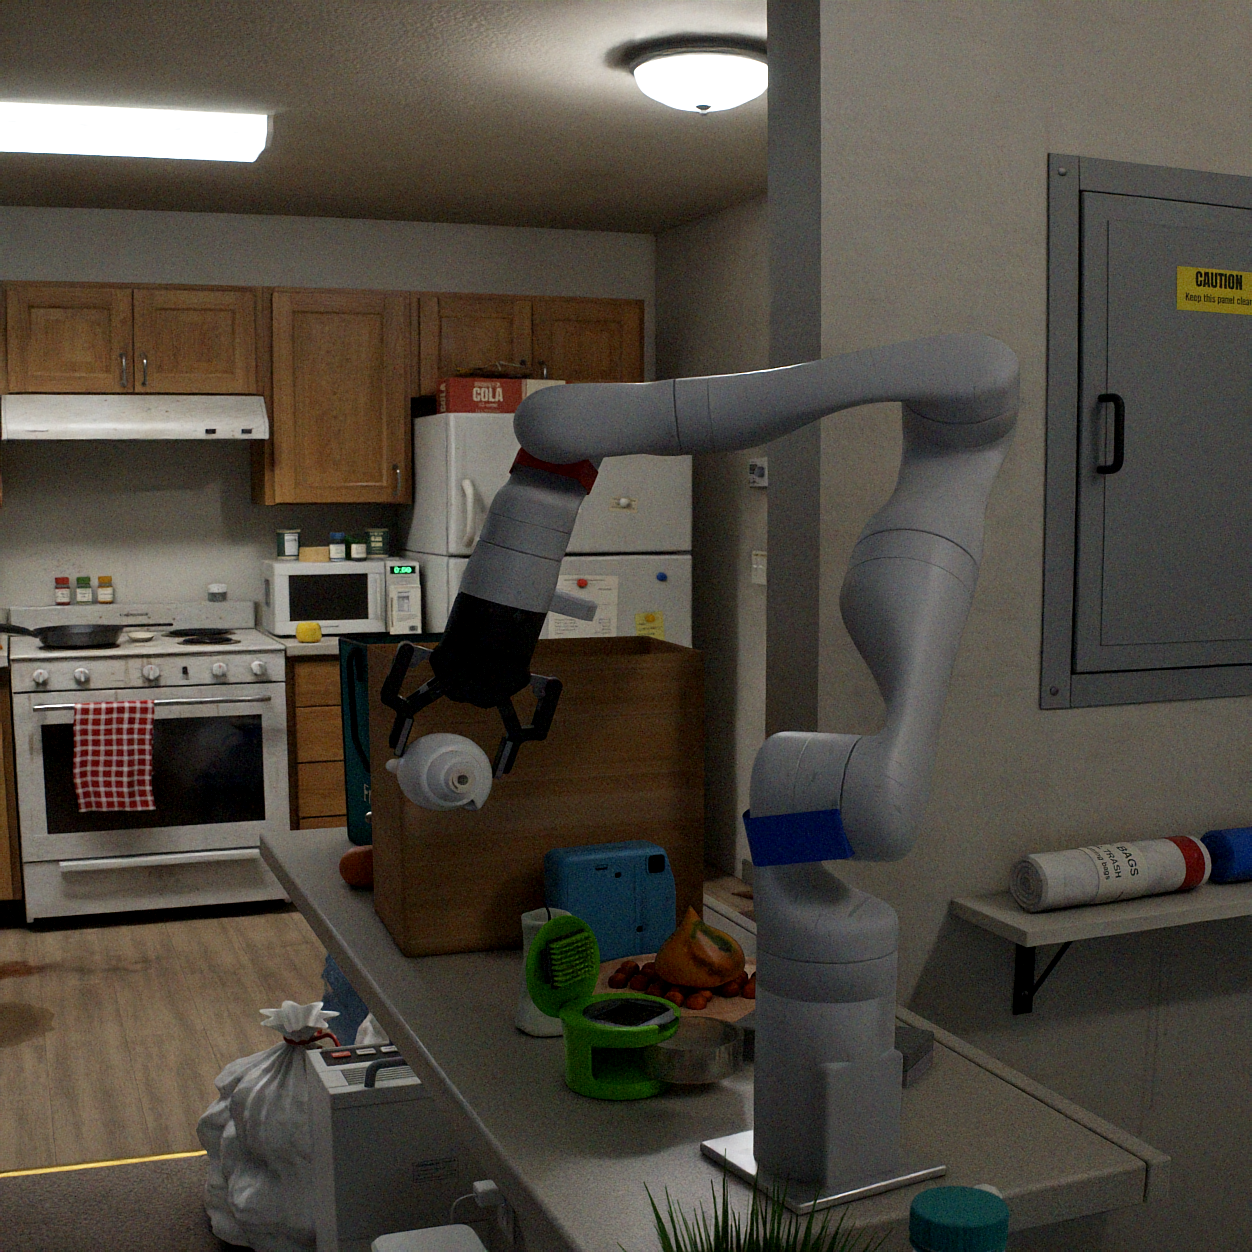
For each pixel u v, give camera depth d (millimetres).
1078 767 1611
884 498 1496
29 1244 2590
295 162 4269
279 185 4602
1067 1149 1087
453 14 2900
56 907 4488
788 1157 1031
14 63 3159
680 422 1255
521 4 2841
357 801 2027
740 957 1394
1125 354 1564
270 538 5238
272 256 5135
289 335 4857
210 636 4802
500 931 1584
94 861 4492
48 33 2950
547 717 1326
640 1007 1241
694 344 5326
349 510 5321
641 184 4640
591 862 1520
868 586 1106
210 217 5050
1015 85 1499
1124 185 1551
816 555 1484
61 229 4890
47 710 4361
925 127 1469
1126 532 1588
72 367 4645
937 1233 677
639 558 4905
